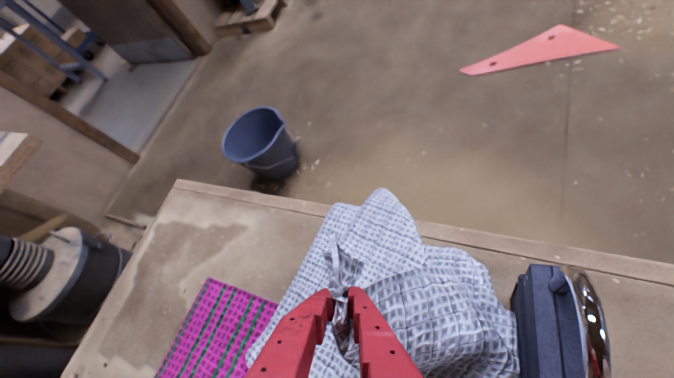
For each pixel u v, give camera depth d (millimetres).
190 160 1939
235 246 352
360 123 1546
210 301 324
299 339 96
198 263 360
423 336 153
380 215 292
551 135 1154
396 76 1609
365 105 1593
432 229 276
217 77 2315
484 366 172
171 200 435
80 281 1153
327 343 242
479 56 1464
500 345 168
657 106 1063
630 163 1011
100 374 337
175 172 1938
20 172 1660
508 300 229
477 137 1265
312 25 2160
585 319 100
